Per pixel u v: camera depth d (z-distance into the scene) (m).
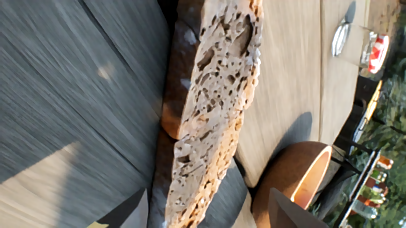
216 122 0.190
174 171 0.179
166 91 0.164
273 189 0.119
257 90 0.250
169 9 0.155
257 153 0.306
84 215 0.157
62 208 0.143
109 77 0.135
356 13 0.392
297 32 0.265
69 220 0.150
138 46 0.140
